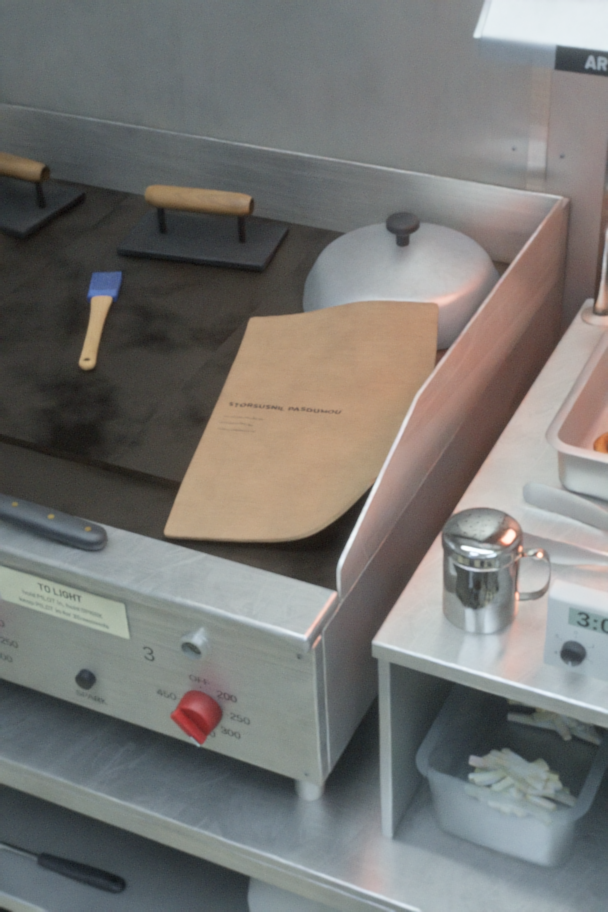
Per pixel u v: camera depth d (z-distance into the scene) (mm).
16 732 1636
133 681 1461
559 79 1700
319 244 1885
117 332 1731
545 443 1559
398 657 1322
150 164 1986
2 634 1515
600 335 1726
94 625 1435
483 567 1279
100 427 1575
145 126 1999
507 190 1769
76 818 1930
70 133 2017
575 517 1453
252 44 1853
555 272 1792
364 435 1536
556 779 1502
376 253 1707
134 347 1703
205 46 1886
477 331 1549
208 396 1614
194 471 1497
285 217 1936
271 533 1412
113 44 1947
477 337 1554
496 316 1601
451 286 1669
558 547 1387
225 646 1366
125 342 1712
